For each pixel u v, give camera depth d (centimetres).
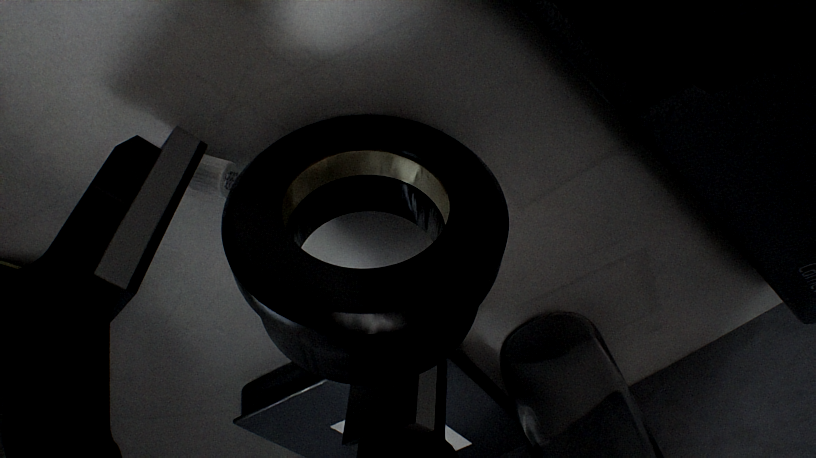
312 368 10.8
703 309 21.9
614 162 15.1
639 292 19.9
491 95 12.8
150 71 10.7
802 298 16.6
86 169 11.9
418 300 9.0
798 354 23.3
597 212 16.4
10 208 12.1
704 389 25.1
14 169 11.5
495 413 21.0
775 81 9.5
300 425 18.7
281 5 10.4
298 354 10.6
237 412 20.1
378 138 11.5
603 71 9.5
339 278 9.2
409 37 11.4
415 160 11.5
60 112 10.8
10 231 12.6
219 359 17.6
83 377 6.7
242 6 10.2
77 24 9.7
